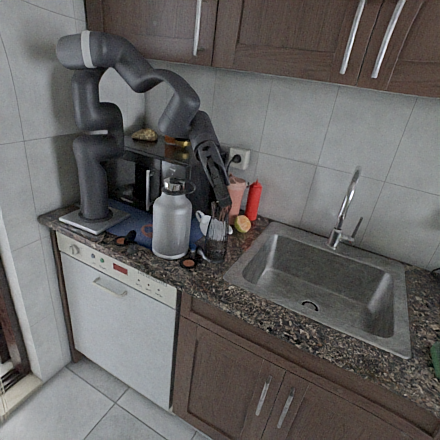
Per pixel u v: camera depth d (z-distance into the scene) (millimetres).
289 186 1261
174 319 1036
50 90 1028
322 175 1181
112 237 1060
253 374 946
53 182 1156
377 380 683
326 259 1169
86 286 1234
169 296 996
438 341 795
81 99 927
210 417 1154
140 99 1427
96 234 1055
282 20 771
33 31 928
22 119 976
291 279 1243
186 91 747
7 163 979
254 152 1281
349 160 1115
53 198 1179
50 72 1008
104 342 1336
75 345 1496
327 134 1119
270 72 825
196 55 868
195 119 821
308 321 806
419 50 667
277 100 1160
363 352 731
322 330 782
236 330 911
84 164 1008
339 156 1127
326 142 1131
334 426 863
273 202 1323
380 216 1134
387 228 1138
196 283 888
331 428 871
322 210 1232
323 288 1210
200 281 899
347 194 909
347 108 1056
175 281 892
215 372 1034
